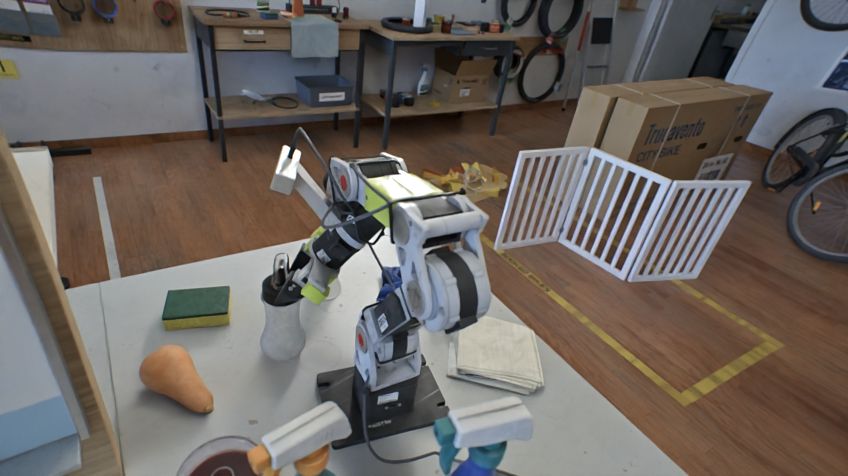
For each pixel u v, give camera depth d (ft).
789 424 6.384
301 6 10.454
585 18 15.762
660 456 2.333
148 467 2.003
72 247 7.664
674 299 8.375
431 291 1.534
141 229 8.275
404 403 2.272
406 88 13.944
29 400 1.529
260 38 9.833
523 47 15.382
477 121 15.301
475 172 11.171
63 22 9.253
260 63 11.471
